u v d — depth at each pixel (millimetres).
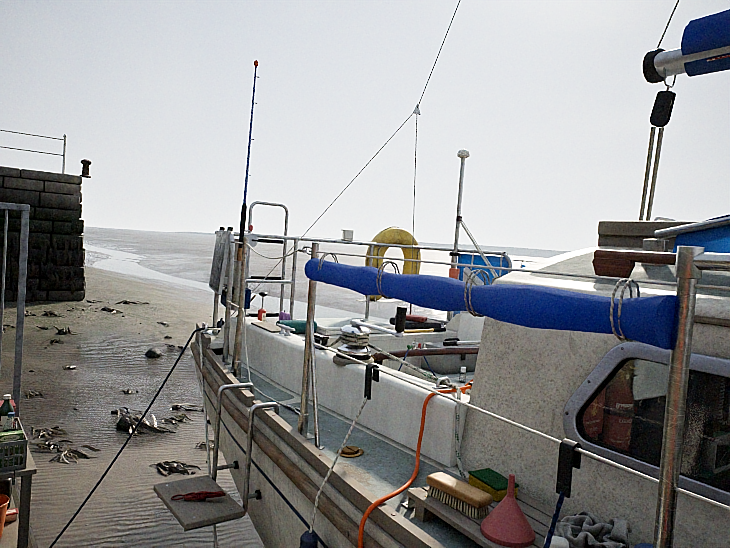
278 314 3827
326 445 1814
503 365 1613
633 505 1268
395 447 1802
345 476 1499
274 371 2560
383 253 4258
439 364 3677
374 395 1955
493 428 1600
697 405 1214
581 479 1372
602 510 1319
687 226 1516
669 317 838
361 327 2147
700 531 1159
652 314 826
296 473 1688
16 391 3823
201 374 2893
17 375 3819
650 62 2193
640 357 1312
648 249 1594
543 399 1493
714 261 790
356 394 2039
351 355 2114
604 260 1537
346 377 2093
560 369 1471
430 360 3743
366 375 1529
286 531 1827
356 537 1357
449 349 3049
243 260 2575
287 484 1792
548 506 1368
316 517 1599
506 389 1590
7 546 3087
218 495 2036
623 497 1288
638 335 854
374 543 1313
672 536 836
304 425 1874
